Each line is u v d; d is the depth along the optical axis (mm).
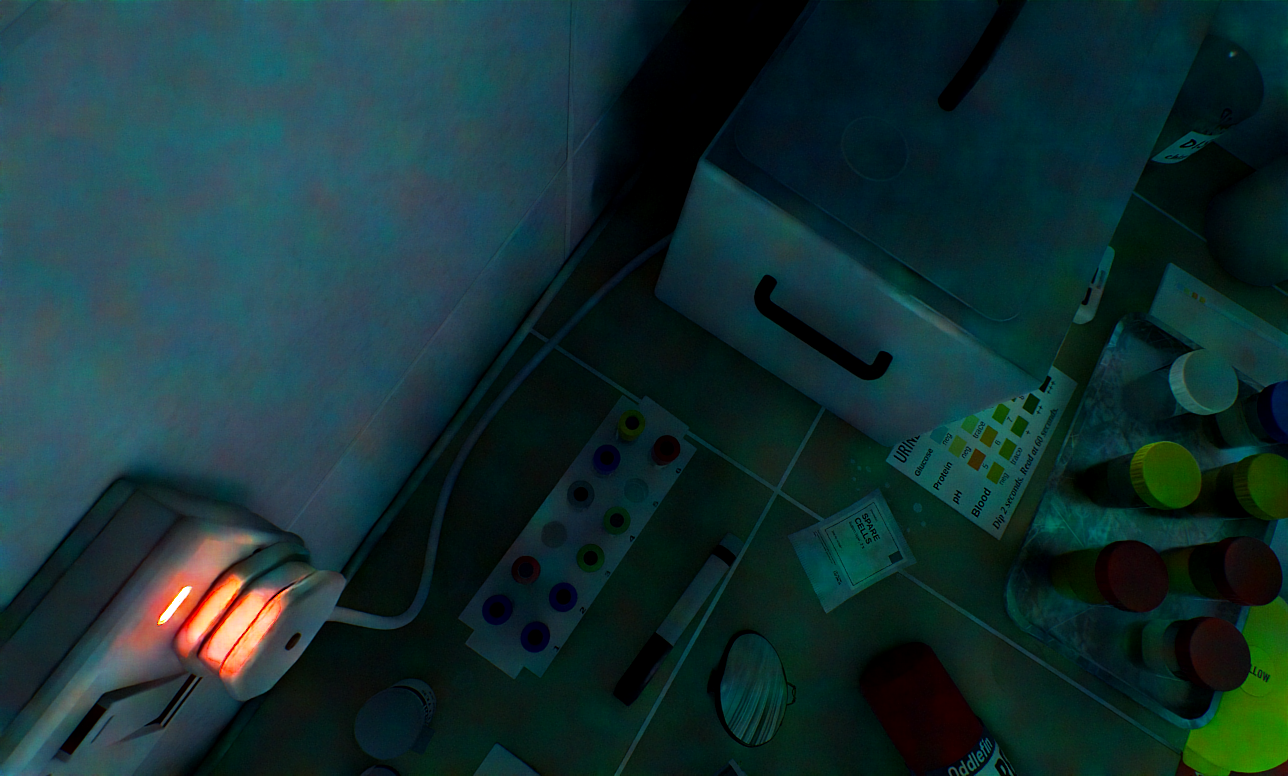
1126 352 593
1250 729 1042
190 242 176
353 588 464
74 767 210
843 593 508
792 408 538
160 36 138
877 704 463
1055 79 398
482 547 482
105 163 143
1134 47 412
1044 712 518
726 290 455
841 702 497
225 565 225
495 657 420
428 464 486
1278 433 526
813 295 403
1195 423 588
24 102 122
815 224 358
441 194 285
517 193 361
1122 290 608
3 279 137
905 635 514
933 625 519
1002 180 377
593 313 530
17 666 188
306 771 438
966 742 447
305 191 205
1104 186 391
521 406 507
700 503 512
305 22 169
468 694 461
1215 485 535
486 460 495
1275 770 1149
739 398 533
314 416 296
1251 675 1053
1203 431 588
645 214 554
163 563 197
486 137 292
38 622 191
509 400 506
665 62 470
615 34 358
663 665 484
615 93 412
